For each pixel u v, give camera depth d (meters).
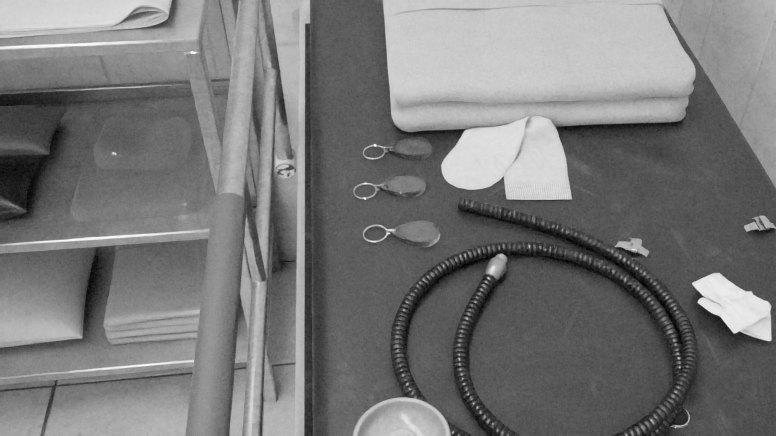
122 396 1.731
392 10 1.175
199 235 1.392
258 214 0.898
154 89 1.634
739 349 0.861
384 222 0.979
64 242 1.360
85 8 1.178
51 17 1.156
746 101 1.347
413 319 0.876
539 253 0.941
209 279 0.610
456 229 0.975
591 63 1.087
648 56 1.101
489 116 1.087
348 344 0.850
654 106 1.110
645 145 1.100
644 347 0.859
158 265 1.673
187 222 1.399
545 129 1.085
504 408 0.800
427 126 1.088
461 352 0.829
